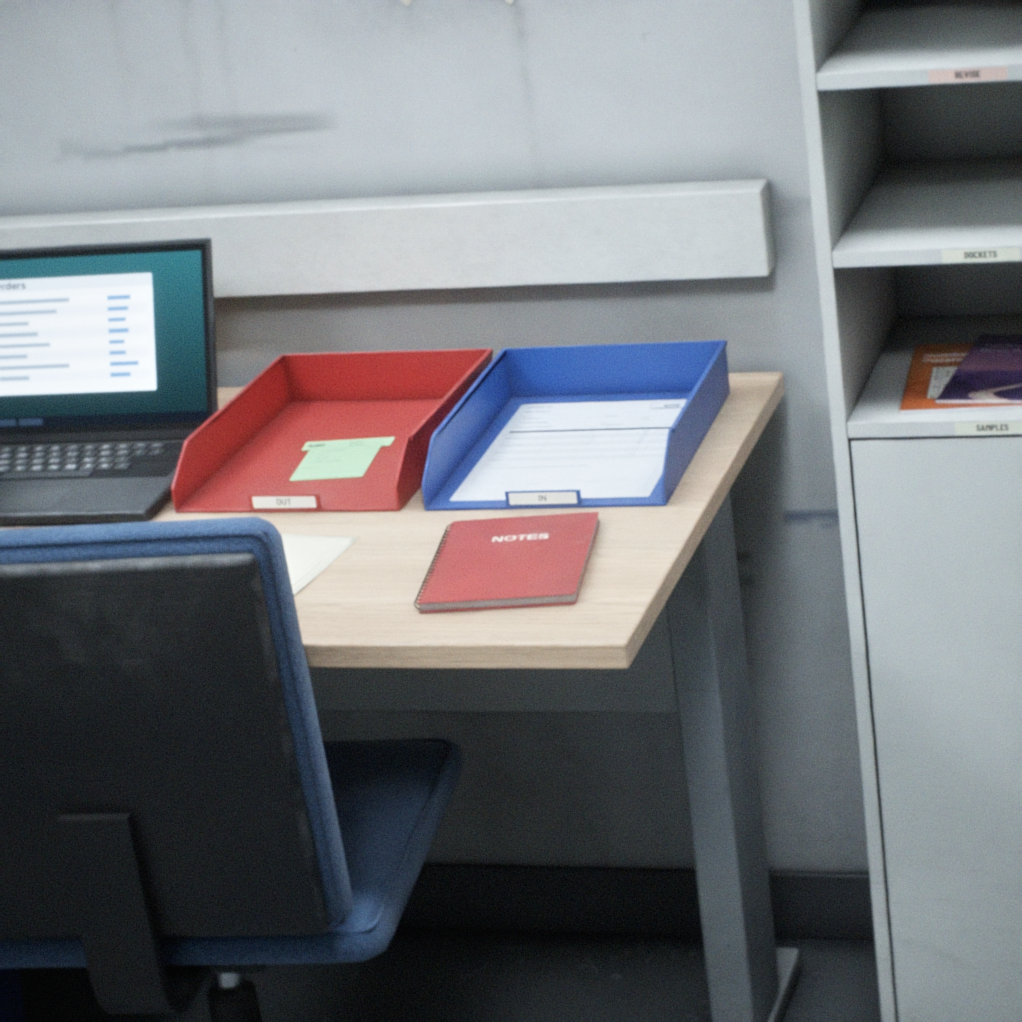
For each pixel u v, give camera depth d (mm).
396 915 2772
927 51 2771
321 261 3294
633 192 3175
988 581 2882
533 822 3561
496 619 2647
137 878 2643
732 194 3133
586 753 3504
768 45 3110
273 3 3244
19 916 2705
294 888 2640
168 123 3334
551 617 2636
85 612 2539
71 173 3392
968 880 3016
